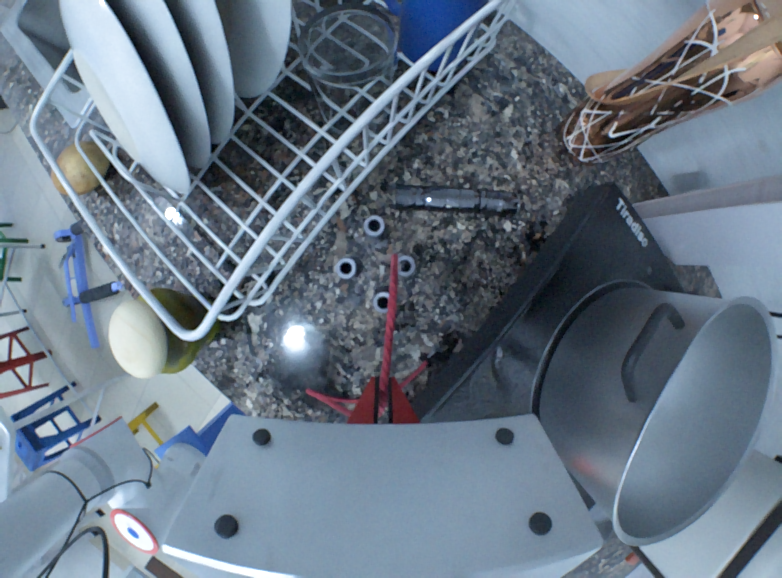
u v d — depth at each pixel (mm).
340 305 276
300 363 280
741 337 135
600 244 212
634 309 164
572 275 214
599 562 338
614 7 155
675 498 144
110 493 268
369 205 268
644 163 269
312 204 180
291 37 246
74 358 1128
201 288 270
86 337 1119
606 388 146
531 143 265
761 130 124
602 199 209
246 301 198
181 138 164
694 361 192
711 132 170
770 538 113
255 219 266
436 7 154
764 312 105
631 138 183
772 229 121
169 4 96
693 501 131
